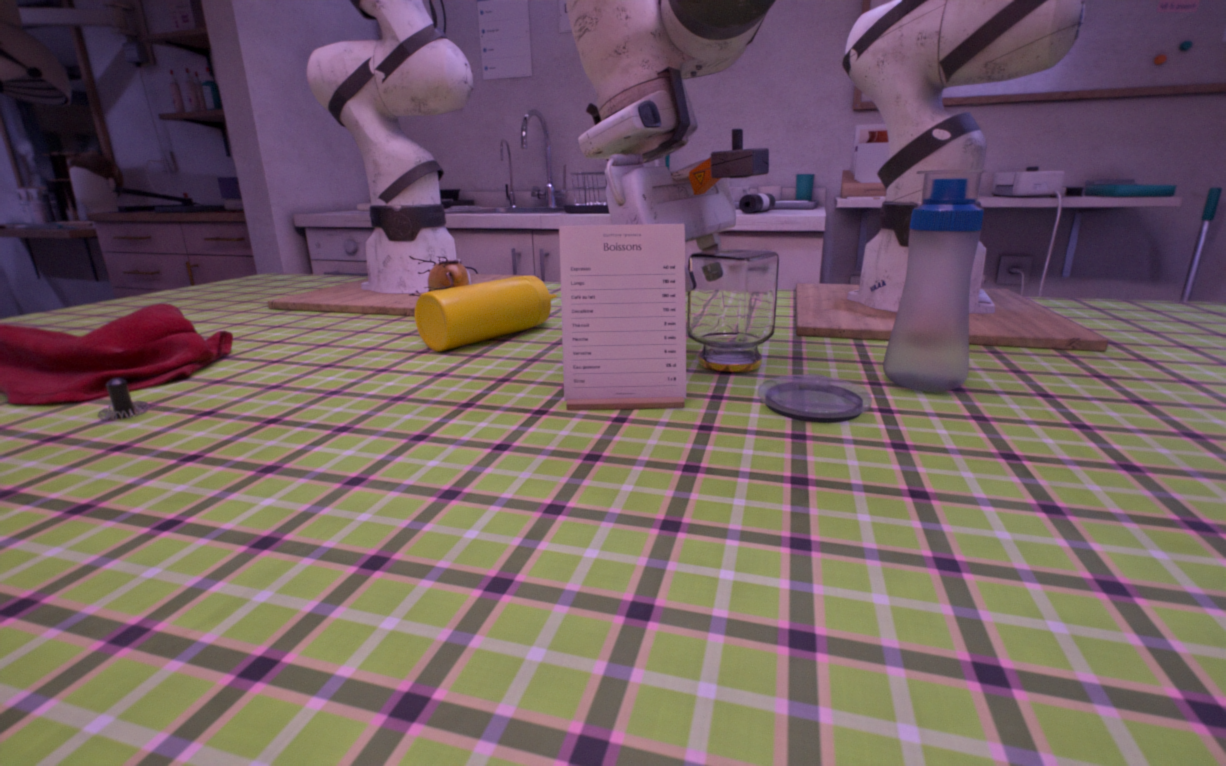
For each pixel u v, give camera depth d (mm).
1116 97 1666
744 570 283
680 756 192
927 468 381
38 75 2129
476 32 2177
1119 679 219
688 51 543
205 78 2425
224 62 1801
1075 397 500
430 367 610
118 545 311
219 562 296
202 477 383
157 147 2815
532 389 539
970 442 417
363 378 578
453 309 643
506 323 704
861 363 601
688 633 244
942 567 283
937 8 677
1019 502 339
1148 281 1768
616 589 271
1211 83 1584
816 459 395
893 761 189
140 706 214
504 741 198
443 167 2379
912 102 713
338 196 2171
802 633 243
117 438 446
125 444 435
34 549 309
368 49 873
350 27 2163
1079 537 305
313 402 515
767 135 1974
